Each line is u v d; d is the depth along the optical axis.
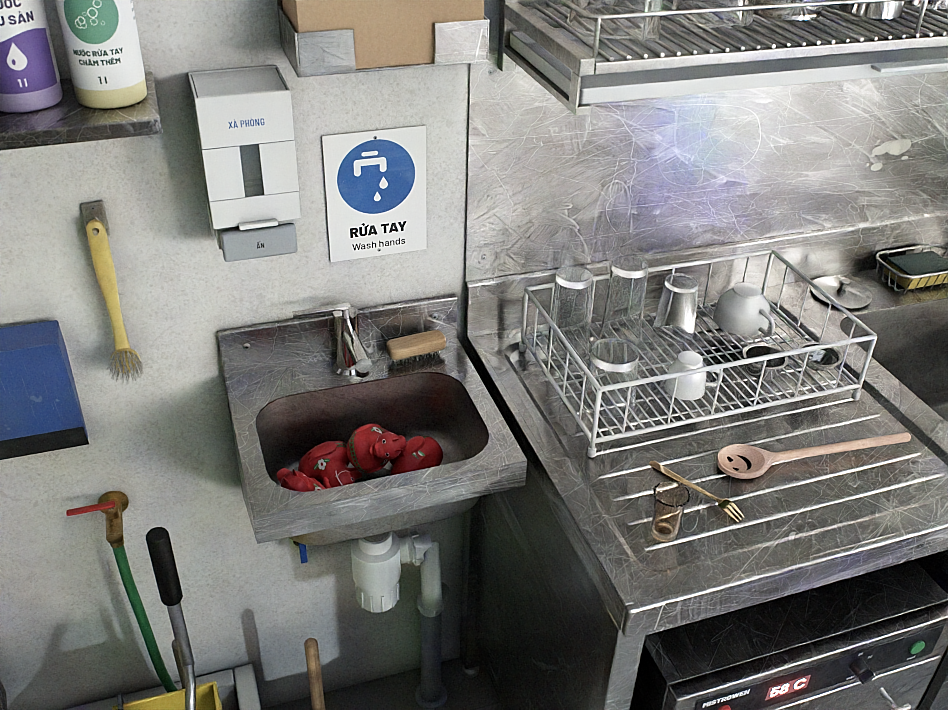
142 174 1.261
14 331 1.296
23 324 1.323
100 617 1.673
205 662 1.825
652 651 1.256
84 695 1.768
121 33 1.040
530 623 1.555
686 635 1.279
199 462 1.555
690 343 1.589
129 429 1.476
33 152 1.199
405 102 1.326
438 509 1.364
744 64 1.253
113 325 1.336
